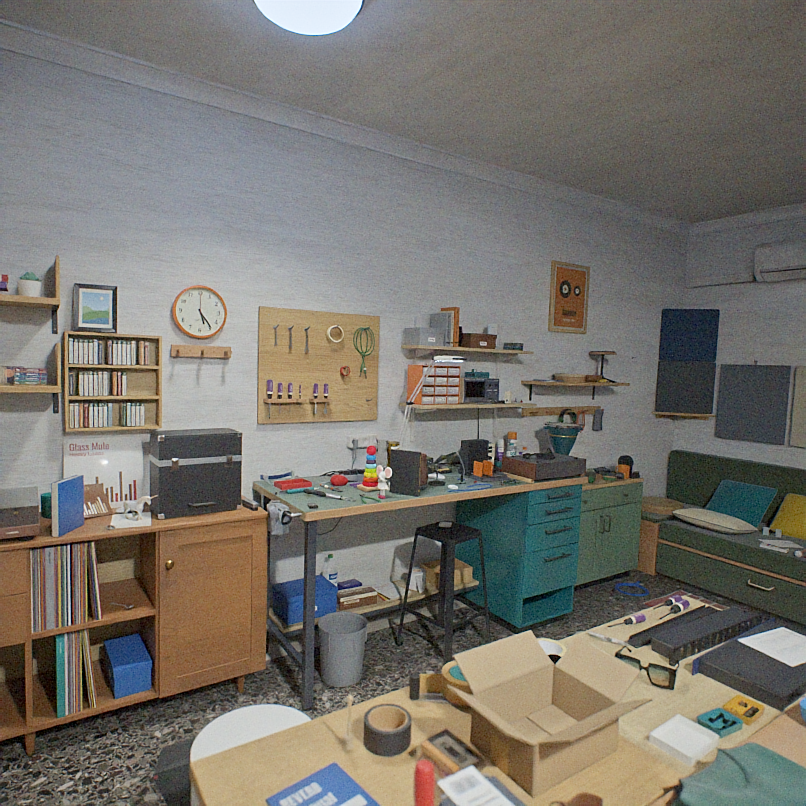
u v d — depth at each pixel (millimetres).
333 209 3043
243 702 2505
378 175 3177
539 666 1260
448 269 3500
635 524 4109
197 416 2739
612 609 3605
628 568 4103
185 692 2565
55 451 2425
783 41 2126
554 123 2905
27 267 2317
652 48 2200
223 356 2753
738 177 3612
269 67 2440
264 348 2865
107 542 2541
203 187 2669
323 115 2886
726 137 3007
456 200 3491
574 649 1291
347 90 2624
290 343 2909
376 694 2598
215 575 2407
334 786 1017
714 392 4715
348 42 2229
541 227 3911
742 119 2788
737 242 4545
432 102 2717
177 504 2371
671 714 1307
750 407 4428
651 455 4857
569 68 2367
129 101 2471
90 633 2533
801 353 4177
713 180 3684
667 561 4127
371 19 2074
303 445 3059
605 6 1955
